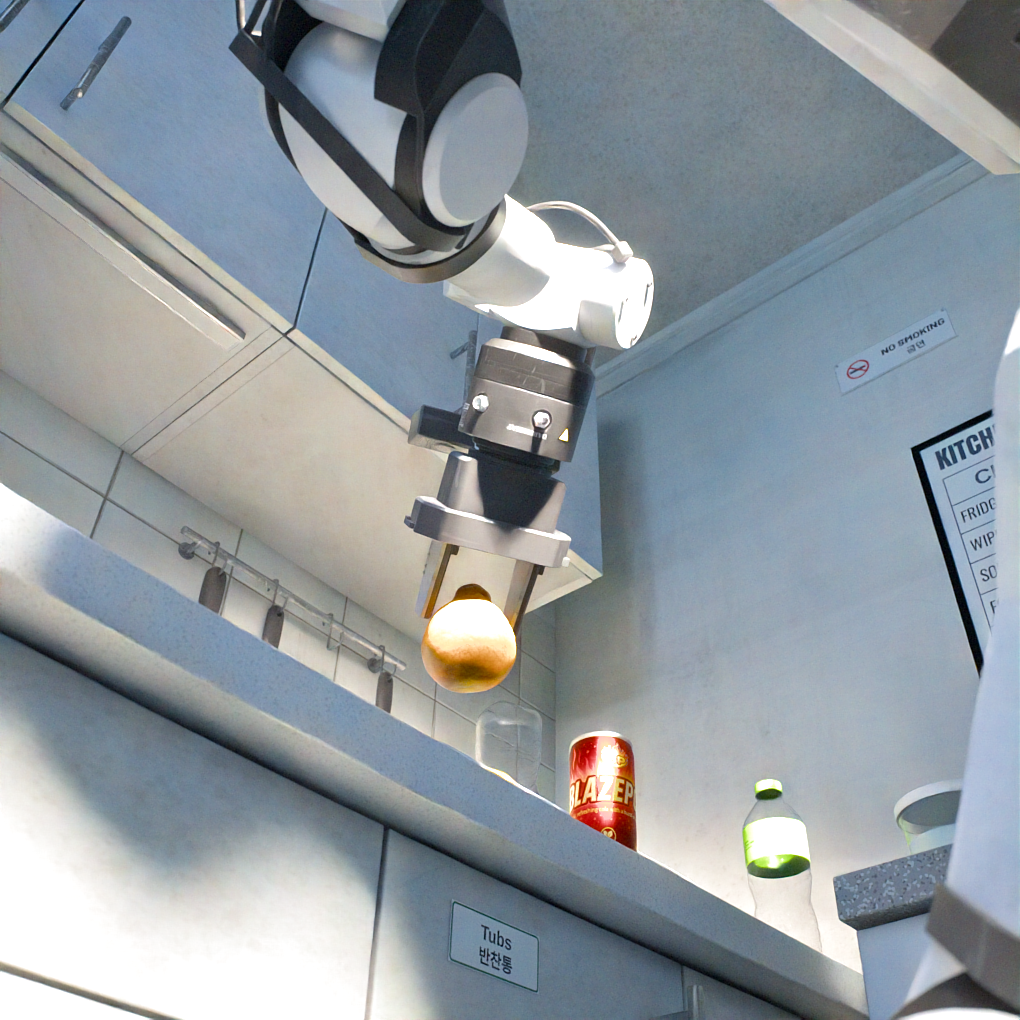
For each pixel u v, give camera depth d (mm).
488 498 762
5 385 1241
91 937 450
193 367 1236
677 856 1540
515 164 539
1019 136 460
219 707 532
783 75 1835
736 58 1815
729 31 1779
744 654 1662
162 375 1246
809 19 512
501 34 488
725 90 1861
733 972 829
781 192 2014
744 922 823
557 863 670
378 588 1550
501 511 766
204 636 524
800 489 1769
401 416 1290
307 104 515
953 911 259
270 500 1410
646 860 751
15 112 992
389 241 572
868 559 1598
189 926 491
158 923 478
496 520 766
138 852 487
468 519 757
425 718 1592
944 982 253
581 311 737
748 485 1857
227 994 490
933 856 732
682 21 1769
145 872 485
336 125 516
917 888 727
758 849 1029
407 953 591
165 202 1100
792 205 2035
